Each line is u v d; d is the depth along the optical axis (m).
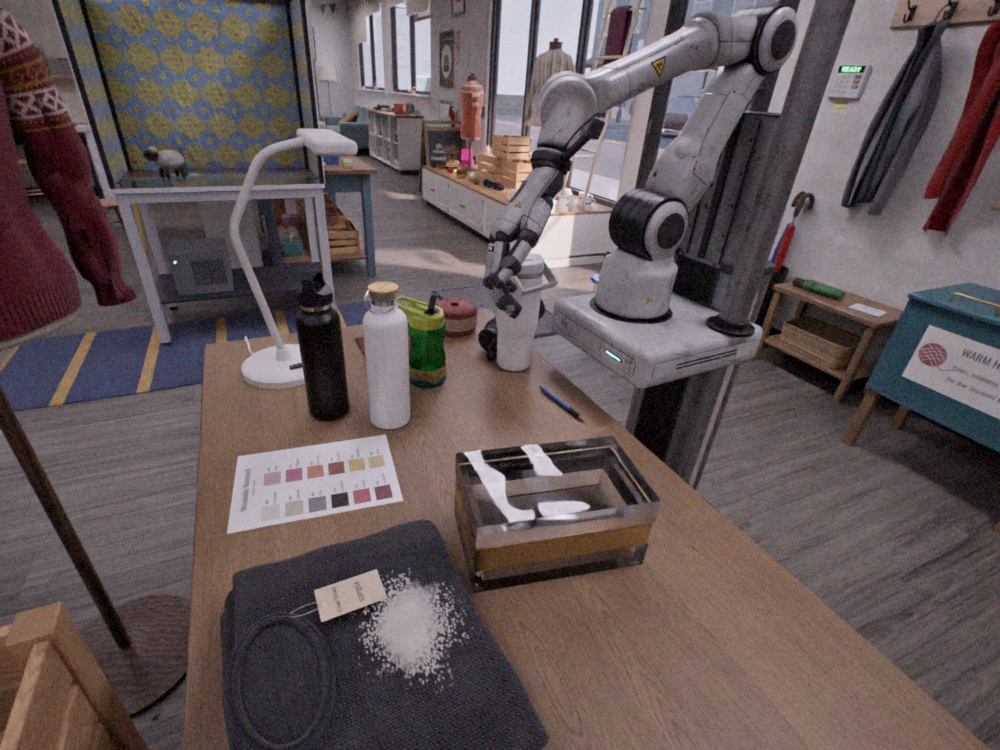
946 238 2.242
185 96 2.731
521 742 0.429
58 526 1.036
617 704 0.518
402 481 0.793
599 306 1.050
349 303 3.382
